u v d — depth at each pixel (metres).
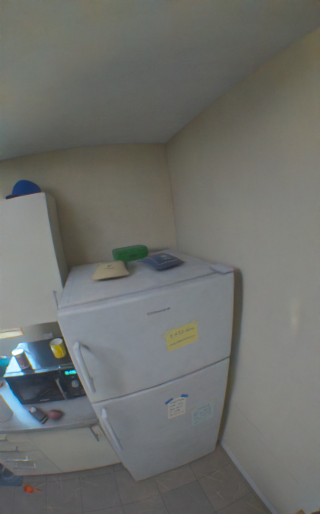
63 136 0.928
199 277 0.787
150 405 0.771
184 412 0.856
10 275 0.876
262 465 0.695
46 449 0.829
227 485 0.823
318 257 0.471
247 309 0.834
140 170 1.294
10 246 0.854
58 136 0.911
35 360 0.981
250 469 0.797
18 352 0.903
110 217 1.293
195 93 0.666
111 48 0.374
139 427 0.786
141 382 0.725
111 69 0.472
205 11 0.248
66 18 0.234
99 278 0.840
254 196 0.683
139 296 0.660
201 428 0.955
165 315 0.696
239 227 0.805
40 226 0.888
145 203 1.350
